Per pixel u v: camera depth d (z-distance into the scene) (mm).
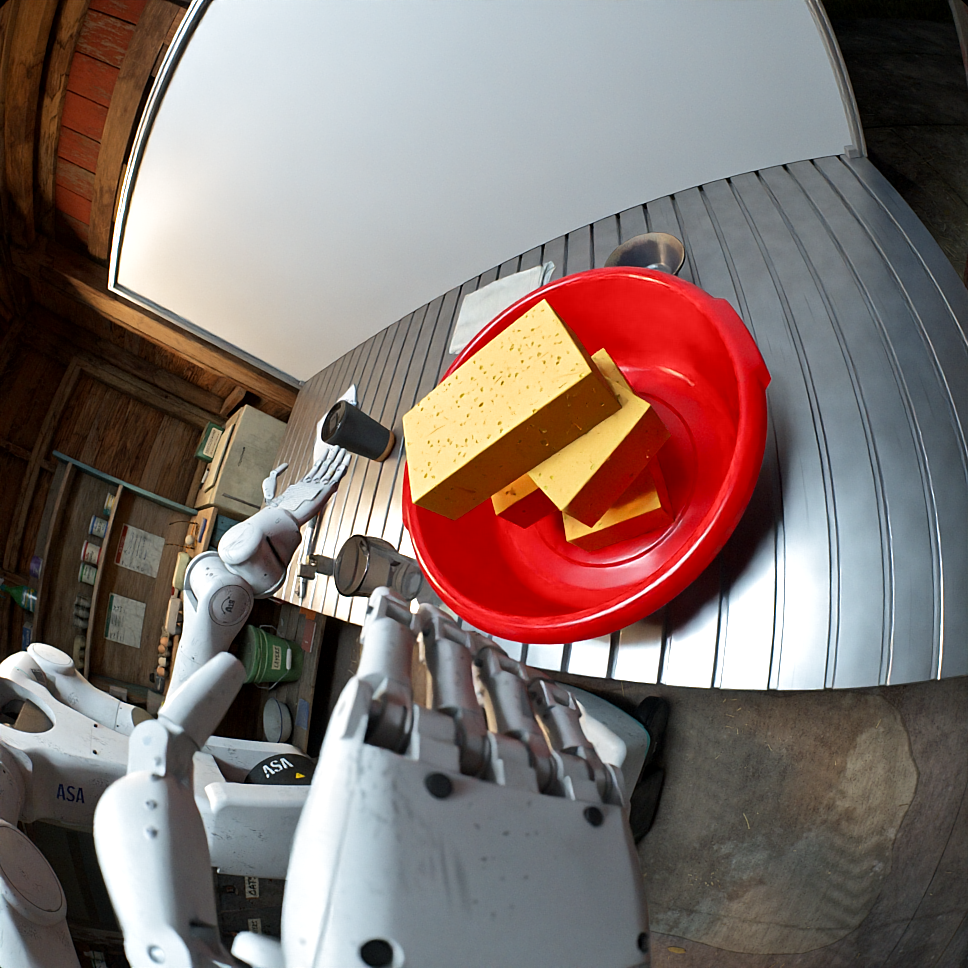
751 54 246
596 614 279
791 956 301
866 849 377
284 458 1253
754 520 343
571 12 273
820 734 629
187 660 451
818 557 288
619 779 91
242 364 1450
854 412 293
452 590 380
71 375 1281
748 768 714
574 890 51
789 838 543
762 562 325
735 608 328
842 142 303
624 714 783
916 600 206
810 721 662
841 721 605
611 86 384
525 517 436
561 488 314
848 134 283
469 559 459
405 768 63
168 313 1006
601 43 315
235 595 476
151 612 1550
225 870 264
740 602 327
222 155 515
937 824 260
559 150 520
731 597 335
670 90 361
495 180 601
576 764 89
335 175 601
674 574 253
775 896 466
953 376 209
